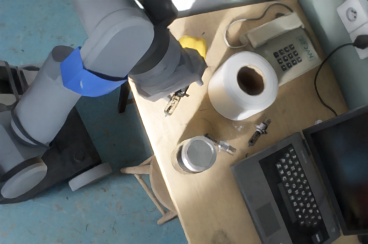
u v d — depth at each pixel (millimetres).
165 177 730
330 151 748
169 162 738
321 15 903
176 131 760
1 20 1461
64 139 1224
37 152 407
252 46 831
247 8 906
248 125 810
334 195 766
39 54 1470
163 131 753
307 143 803
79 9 319
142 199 1425
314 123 864
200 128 777
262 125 784
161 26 368
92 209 1360
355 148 686
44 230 1284
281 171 773
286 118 844
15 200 1137
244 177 748
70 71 312
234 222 739
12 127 393
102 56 301
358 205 709
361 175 687
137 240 1373
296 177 781
